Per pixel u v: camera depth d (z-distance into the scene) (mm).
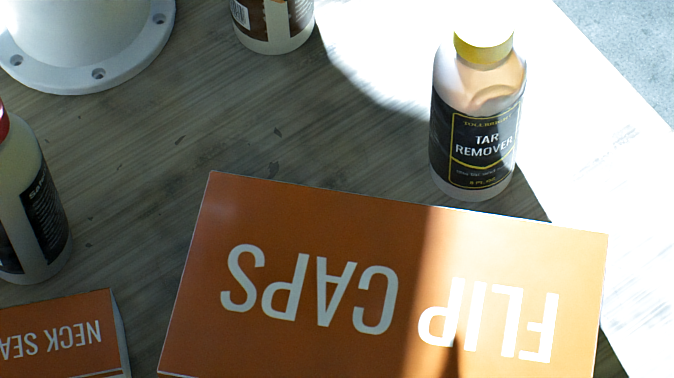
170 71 1035
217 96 1025
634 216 980
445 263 852
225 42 1048
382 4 1066
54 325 882
